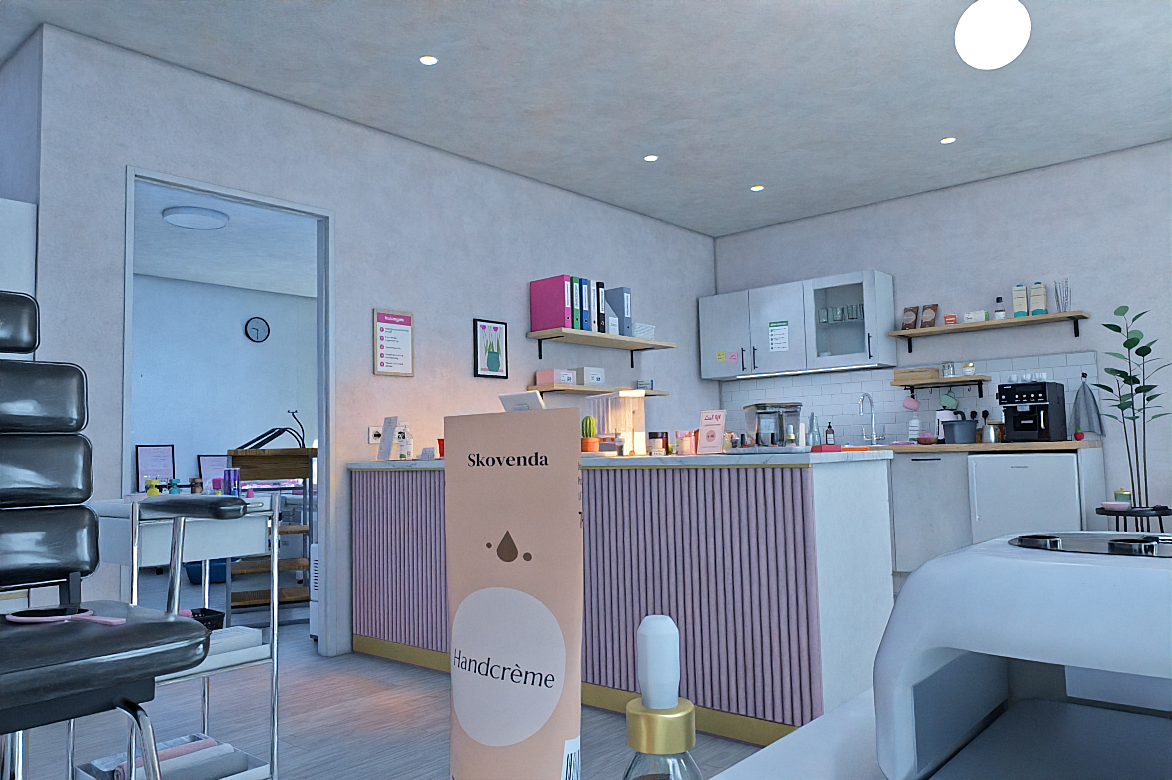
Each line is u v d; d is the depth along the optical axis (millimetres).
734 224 6379
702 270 6602
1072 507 4493
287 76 3720
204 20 3229
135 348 7475
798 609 2529
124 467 3321
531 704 220
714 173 5182
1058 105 4264
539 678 221
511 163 4910
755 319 6113
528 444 232
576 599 219
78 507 1788
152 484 1984
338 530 4026
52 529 1723
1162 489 4751
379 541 3911
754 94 4036
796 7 3246
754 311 6121
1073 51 3674
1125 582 288
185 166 3589
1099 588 289
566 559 222
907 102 4178
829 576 2571
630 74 3787
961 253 5512
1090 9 3318
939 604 322
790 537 2552
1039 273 5205
